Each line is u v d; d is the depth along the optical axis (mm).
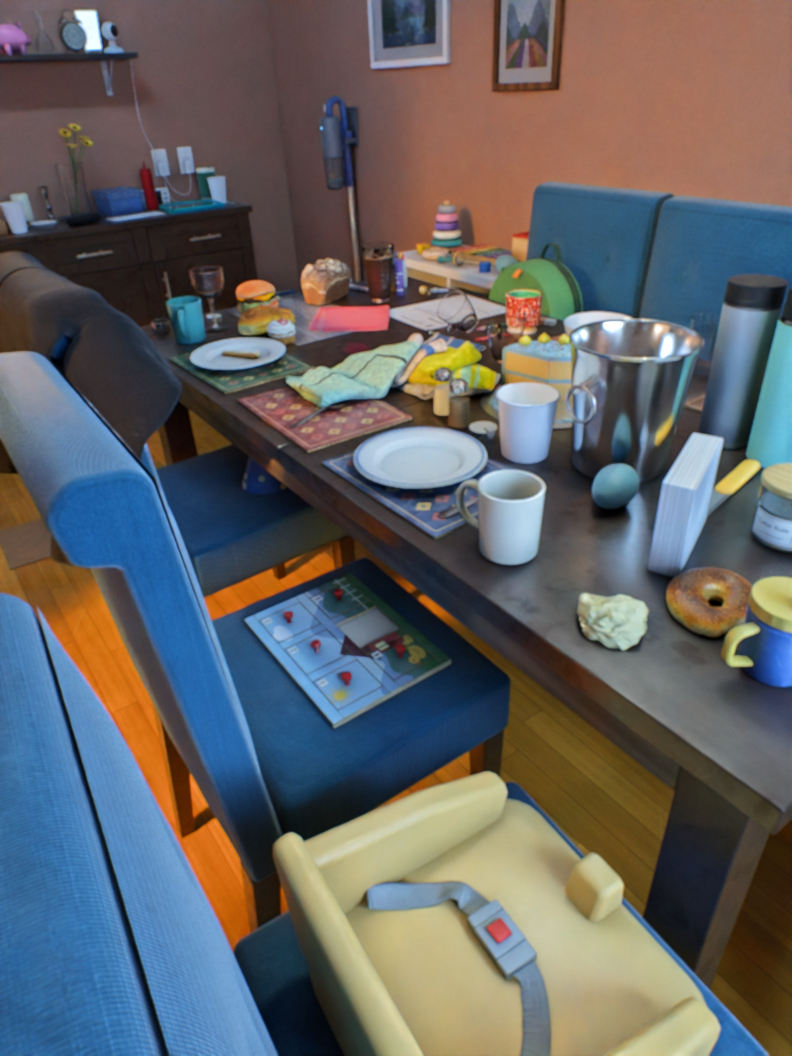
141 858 355
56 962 271
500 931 680
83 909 294
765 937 1223
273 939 792
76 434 687
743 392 1089
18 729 373
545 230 2103
